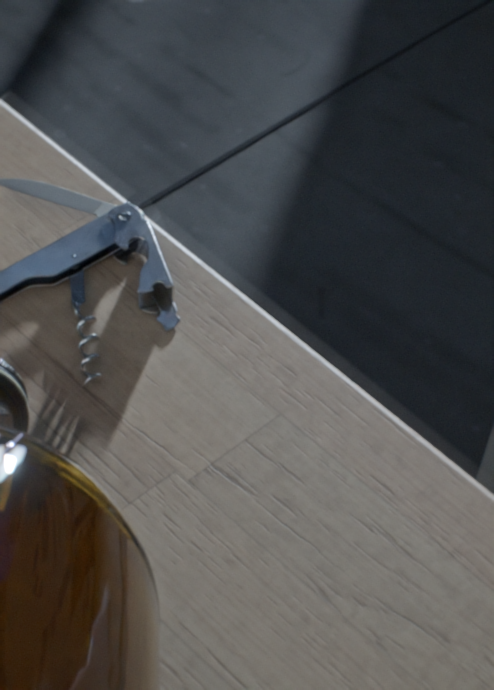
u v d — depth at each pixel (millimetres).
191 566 535
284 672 512
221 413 578
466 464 1690
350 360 1769
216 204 1908
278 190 1932
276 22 2141
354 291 1836
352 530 550
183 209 1898
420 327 1809
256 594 530
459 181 1970
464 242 1902
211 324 605
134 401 578
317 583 535
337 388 590
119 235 616
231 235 1877
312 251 1871
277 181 1942
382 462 570
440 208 1936
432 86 2082
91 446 563
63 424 569
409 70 2099
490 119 2050
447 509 559
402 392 1746
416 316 1820
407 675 515
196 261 625
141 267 620
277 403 583
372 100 2054
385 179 1960
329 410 583
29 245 623
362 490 561
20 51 2060
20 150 657
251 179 1940
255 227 1889
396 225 1911
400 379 1758
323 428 577
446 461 573
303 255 1866
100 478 555
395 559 544
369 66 2098
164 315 604
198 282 618
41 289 609
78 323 590
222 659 513
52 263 607
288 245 1874
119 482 555
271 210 1909
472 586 539
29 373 582
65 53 2064
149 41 2093
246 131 1995
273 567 538
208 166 1947
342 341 1786
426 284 1853
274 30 2129
